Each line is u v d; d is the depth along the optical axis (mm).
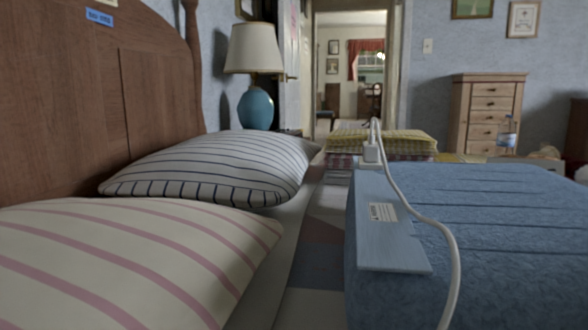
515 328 241
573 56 2509
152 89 985
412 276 266
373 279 274
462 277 261
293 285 445
